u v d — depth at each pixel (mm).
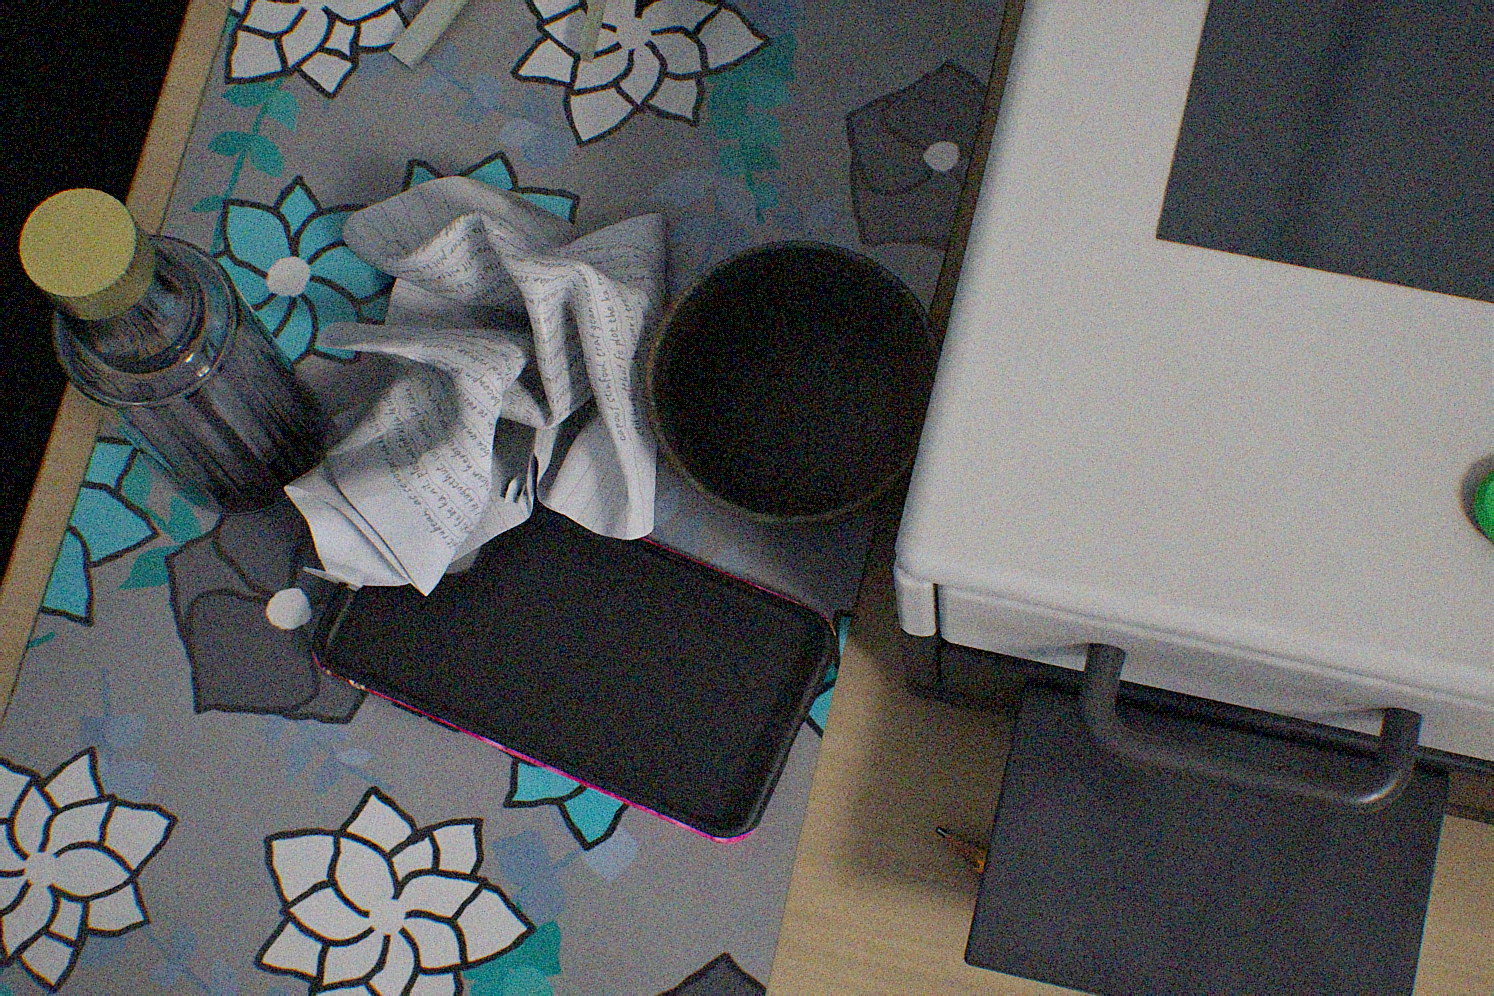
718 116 976
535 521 938
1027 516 760
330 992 902
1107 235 781
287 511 947
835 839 906
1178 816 837
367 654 929
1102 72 794
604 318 890
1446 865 892
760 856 905
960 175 965
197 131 987
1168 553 755
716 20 986
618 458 894
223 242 975
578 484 915
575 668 923
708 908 901
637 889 905
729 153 972
